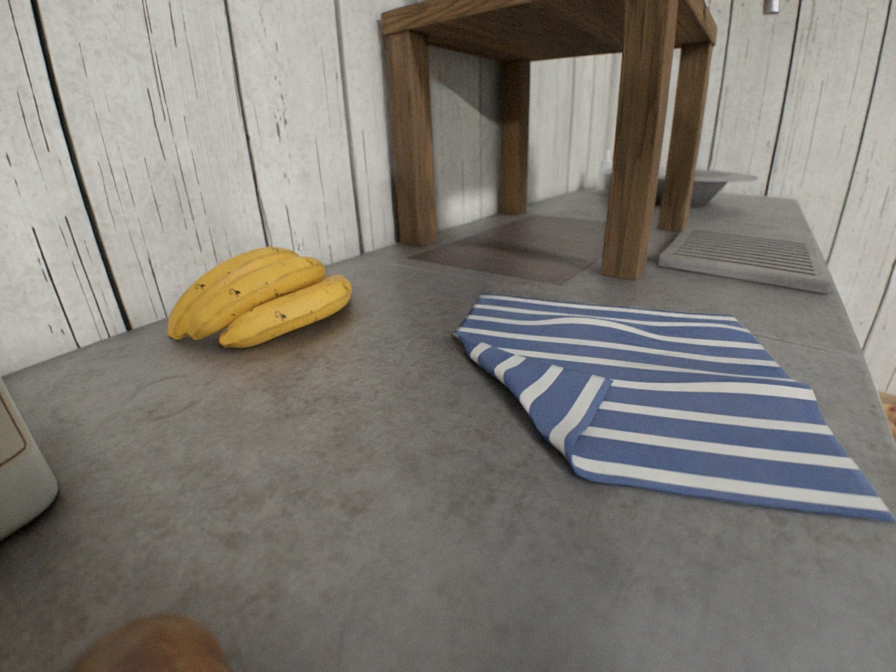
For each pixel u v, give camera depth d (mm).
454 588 161
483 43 634
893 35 876
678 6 431
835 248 1128
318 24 496
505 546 178
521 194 896
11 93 291
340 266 586
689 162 675
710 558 166
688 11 447
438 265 572
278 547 180
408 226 667
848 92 978
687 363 309
